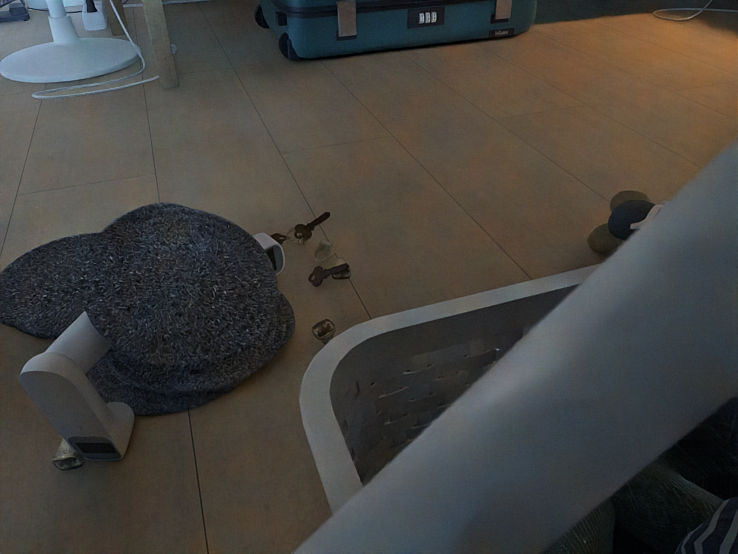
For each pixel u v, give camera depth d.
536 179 0.854
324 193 0.831
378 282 0.662
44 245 0.671
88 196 0.836
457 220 0.767
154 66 1.316
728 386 0.069
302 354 0.572
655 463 0.356
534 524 0.075
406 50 1.383
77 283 0.627
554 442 0.072
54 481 0.462
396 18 1.309
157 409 0.510
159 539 0.422
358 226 0.759
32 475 0.467
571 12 1.651
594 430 0.071
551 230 0.743
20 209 0.809
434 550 0.077
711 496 0.320
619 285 0.073
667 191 0.819
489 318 0.316
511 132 0.991
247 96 1.152
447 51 1.371
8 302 0.596
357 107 1.095
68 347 0.488
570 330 0.075
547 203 0.798
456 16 1.353
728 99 1.096
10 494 0.454
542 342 0.077
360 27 1.294
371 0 1.269
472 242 0.725
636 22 1.552
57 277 0.632
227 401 0.525
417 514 0.079
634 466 0.073
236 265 0.579
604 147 0.937
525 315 0.324
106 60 1.284
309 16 1.245
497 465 0.074
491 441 0.076
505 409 0.076
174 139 0.991
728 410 0.372
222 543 0.419
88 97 1.162
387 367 0.307
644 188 0.827
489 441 0.076
